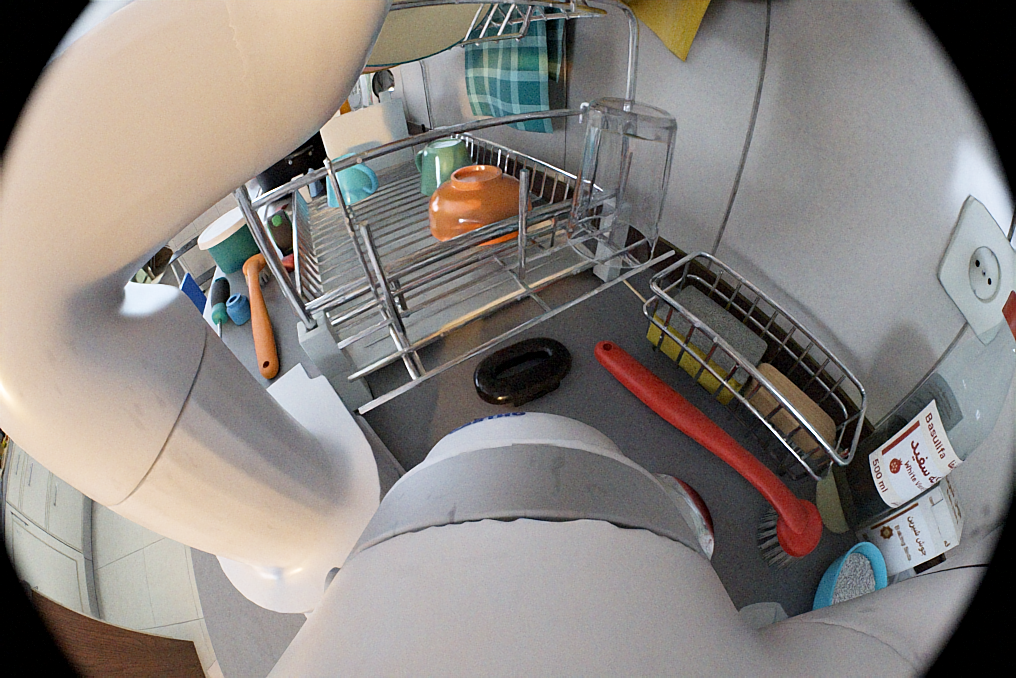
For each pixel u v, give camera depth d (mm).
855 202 128
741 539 165
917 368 107
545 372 248
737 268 269
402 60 198
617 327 298
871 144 91
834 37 62
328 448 151
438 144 374
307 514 110
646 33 203
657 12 159
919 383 107
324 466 133
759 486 158
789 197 185
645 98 258
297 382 185
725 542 167
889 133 70
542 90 309
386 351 292
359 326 315
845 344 180
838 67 78
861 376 169
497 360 263
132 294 56
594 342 288
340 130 431
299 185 134
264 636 131
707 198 264
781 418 181
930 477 56
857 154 107
